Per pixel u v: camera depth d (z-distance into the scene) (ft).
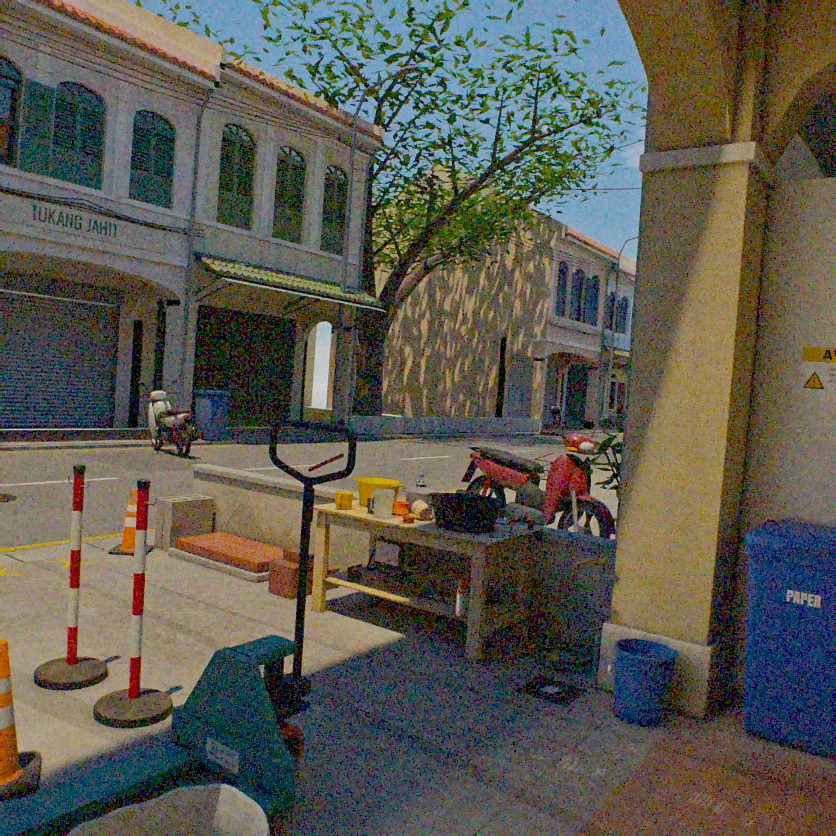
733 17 9.931
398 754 8.875
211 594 14.755
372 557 15.462
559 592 13.392
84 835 4.923
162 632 12.406
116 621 12.757
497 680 11.400
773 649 9.693
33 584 14.463
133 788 7.300
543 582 13.580
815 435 10.844
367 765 8.562
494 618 12.534
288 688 8.355
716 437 10.406
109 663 10.925
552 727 9.888
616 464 14.950
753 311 11.073
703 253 10.520
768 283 11.235
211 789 5.518
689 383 10.630
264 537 17.920
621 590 11.202
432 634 13.335
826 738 9.370
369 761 8.657
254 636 12.563
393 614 14.341
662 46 9.738
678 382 10.723
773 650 9.694
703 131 10.369
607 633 11.240
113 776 7.399
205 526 18.701
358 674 11.255
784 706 9.653
